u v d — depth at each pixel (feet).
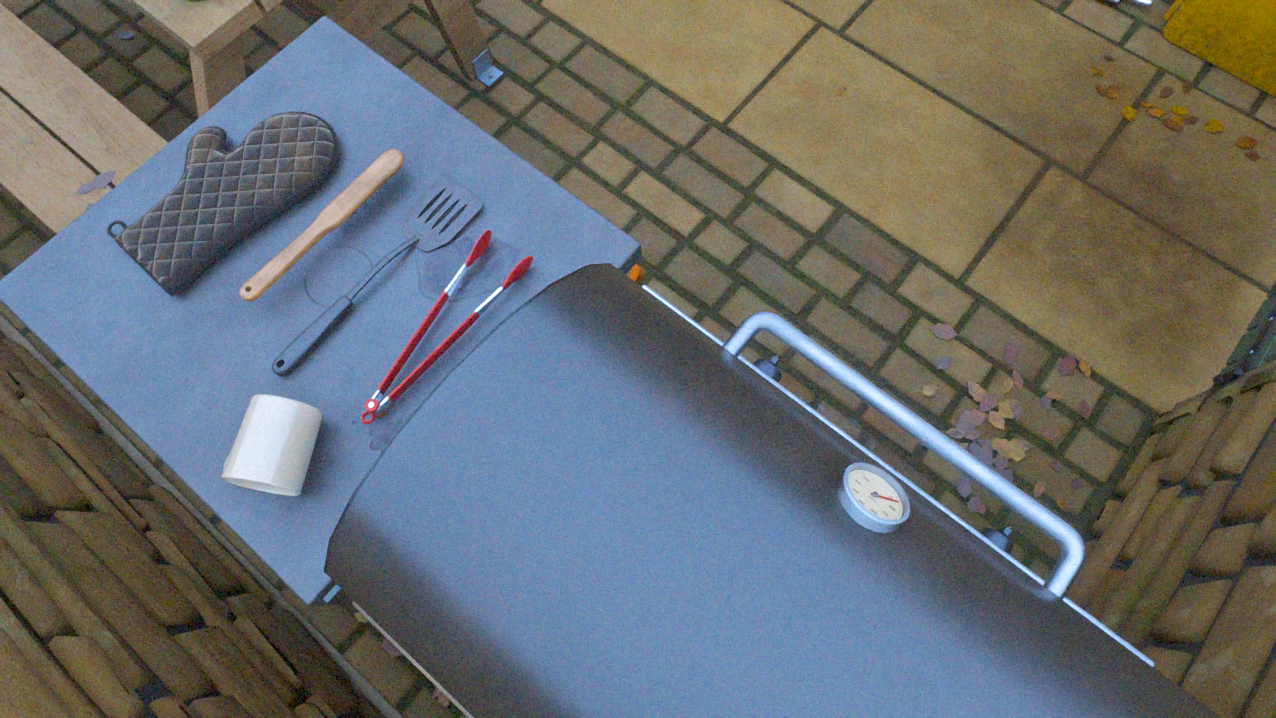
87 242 3.267
